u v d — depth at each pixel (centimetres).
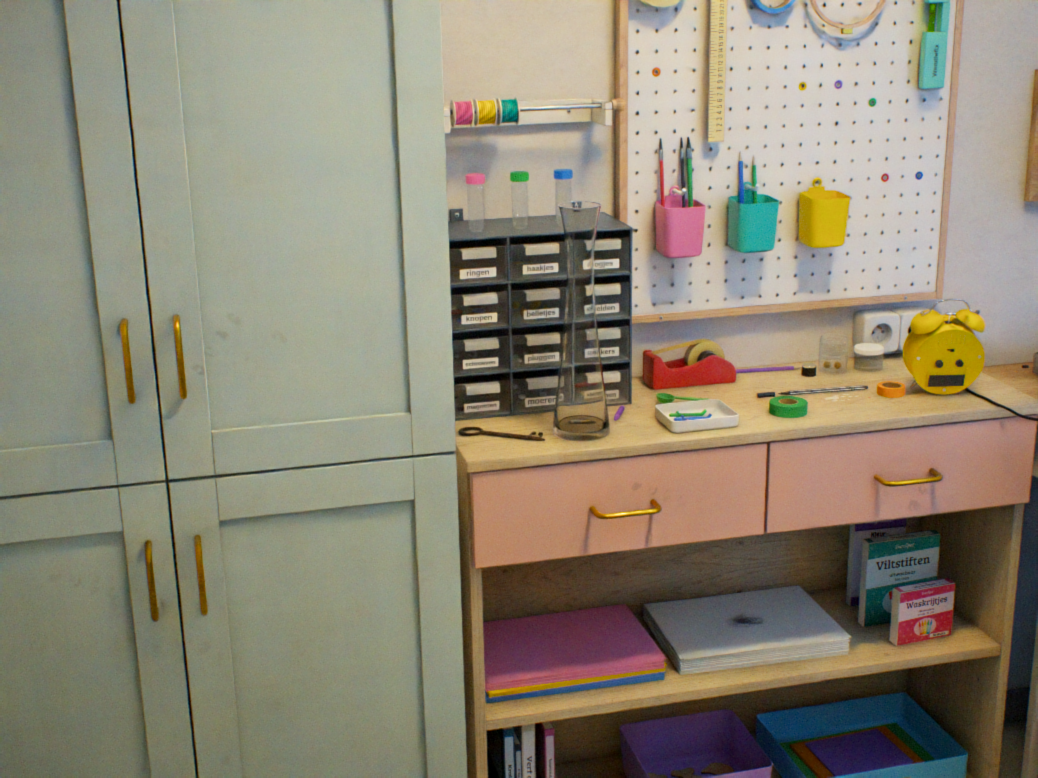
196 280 172.1
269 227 173.1
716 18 218.3
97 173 165.7
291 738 194.2
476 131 219.1
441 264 179.1
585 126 223.1
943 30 227.4
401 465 185.7
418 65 171.1
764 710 261.4
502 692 218.1
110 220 167.6
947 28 227.5
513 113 211.7
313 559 187.3
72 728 185.9
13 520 175.2
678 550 247.0
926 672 260.1
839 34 226.5
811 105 228.9
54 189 165.7
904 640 234.9
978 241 246.4
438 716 198.1
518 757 221.8
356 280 177.7
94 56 161.9
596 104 215.8
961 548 243.8
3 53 160.1
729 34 222.0
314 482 183.5
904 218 238.9
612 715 253.6
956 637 237.3
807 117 229.3
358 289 178.1
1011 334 253.6
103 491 176.9
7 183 164.2
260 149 170.1
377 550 189.2
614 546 208.6
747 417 215.2
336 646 191.8
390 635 193.3
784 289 237.3
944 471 219.0
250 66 167.1
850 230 237.1
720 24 218.7
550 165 223.6
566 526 205.7
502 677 219.5
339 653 192.2
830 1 224.5
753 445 209.4
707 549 248.3
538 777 229.3
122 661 184.9
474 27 214.4
